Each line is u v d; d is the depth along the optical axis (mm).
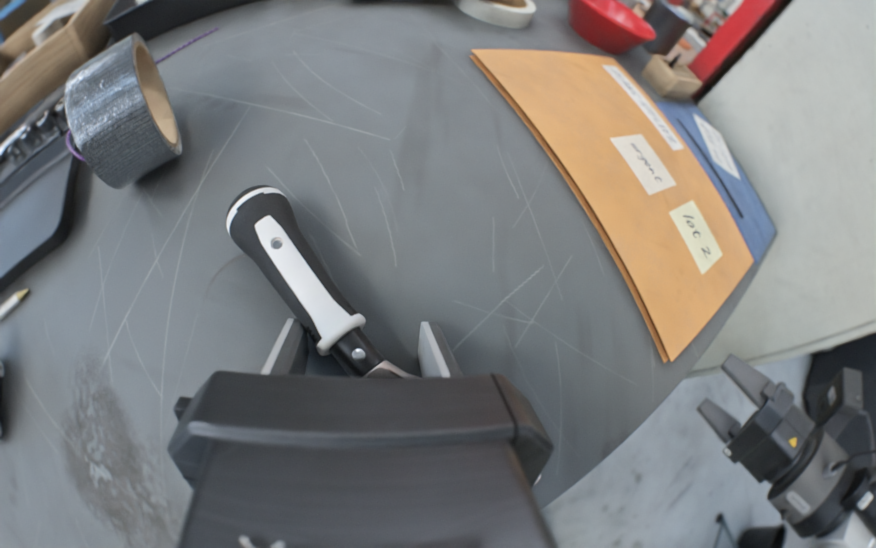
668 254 225
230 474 56
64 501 81
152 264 152
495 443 77
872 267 173
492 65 261
